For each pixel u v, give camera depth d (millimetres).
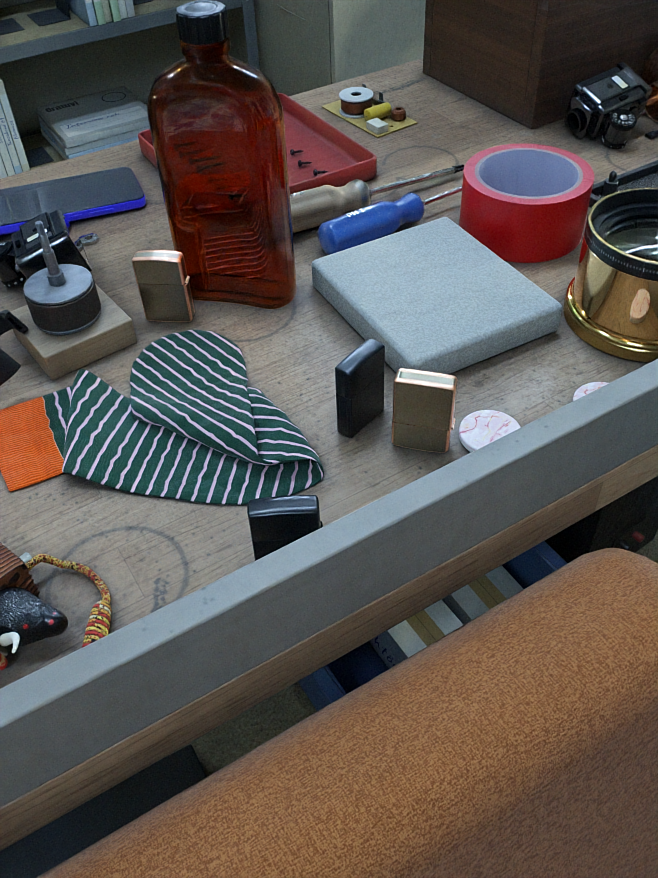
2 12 2210
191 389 572
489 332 569
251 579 387
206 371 586
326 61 2148
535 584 470
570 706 397
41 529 492
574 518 520
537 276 657
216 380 578
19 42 2040
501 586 1121
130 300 657
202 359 596
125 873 356
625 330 569
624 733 409
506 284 608
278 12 2262
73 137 2264
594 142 818
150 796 992
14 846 958
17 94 2398
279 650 423
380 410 549
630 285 546
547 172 705
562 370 575
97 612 433
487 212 656
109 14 2110
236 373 583
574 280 609
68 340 587
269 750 402
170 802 389
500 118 866
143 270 602
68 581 464
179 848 361
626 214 594
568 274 658
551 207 637
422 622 1086
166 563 470
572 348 592
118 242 720
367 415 537
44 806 394
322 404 560
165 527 489
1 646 426
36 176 815
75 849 953
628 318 562
